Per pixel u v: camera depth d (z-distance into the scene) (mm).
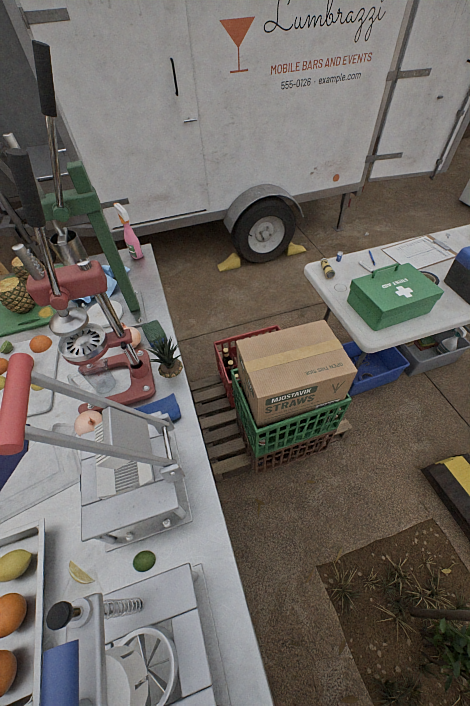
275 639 1272
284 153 2327
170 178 2189
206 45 1750
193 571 637
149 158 2057
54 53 1579
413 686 1155
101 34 1579
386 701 1137
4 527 753
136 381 975
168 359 972
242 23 1727
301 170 2466
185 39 1686
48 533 741
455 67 2178
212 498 773
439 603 1298
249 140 2186
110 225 2305
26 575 689
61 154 2505
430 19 1963
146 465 677
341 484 1631
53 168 742
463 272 1351
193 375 2105
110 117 1837
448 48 2090
